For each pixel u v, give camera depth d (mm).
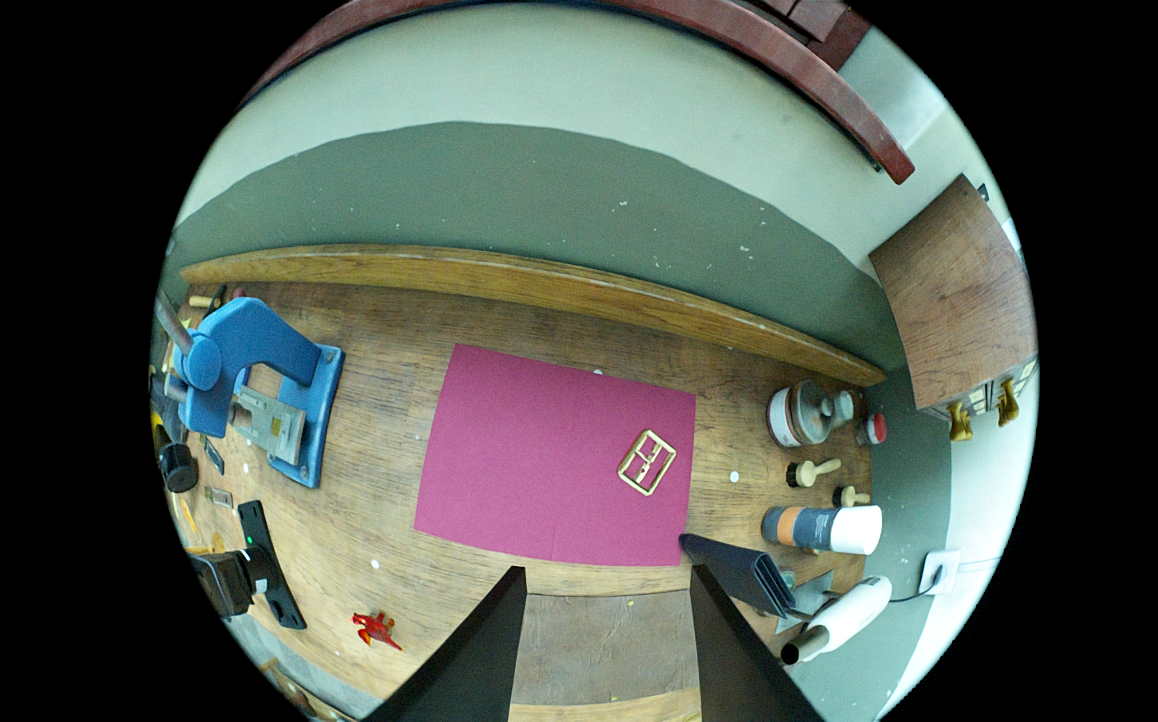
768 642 251
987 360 57
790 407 320
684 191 197
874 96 70
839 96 61
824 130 104
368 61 63
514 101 130
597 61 103
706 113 128
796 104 96
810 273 250
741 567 176
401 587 201
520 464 277
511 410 292
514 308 331
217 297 176
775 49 54
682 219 227
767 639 253
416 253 250
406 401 269
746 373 380
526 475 275
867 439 381
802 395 312
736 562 184
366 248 238
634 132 153
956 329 91
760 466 339
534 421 294
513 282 293
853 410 430
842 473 374
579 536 266
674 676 217
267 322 140
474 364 298
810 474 313
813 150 124
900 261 148
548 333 330
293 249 211
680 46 84
